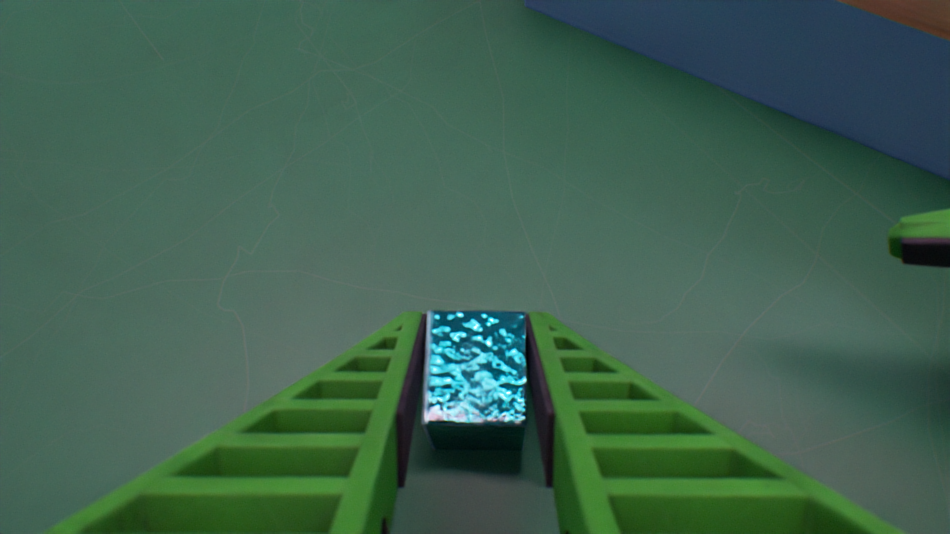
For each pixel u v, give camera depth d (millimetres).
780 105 184
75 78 199
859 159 178
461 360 134
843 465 145
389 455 94
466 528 142
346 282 168
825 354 156
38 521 146
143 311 166
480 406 130
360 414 101
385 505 90
